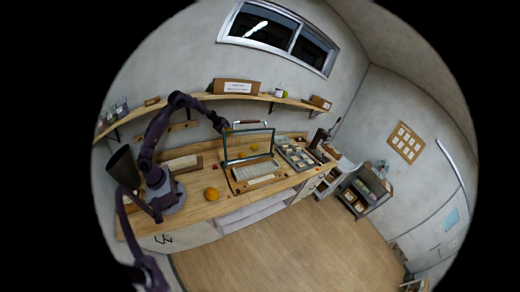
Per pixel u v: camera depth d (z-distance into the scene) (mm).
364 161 1729
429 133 613
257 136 1048
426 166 767
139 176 319
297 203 1710
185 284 349
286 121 1156
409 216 1042
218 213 497
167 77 230
